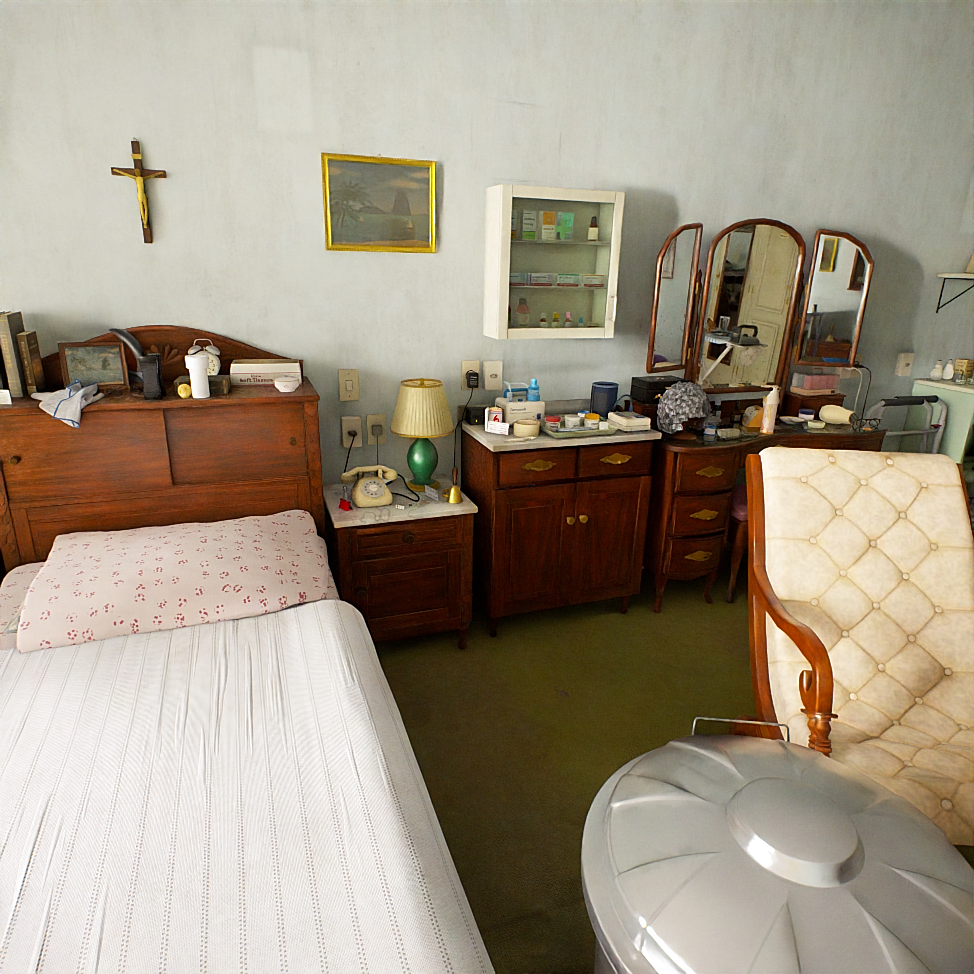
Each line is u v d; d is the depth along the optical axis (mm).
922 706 1750
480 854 1705
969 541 1873
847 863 806
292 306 2384
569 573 2673
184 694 1411
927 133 3109
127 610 1621
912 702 1759
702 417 2762
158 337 2242
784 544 1897
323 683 1447
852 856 812
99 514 2039
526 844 1738
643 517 2715
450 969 871
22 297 2099
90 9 1940
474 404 2744
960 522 1889
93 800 1129
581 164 2587
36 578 1707
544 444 2437
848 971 713
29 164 2002
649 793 948
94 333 2198
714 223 2868
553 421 2546
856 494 1938
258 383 2255
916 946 738
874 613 1852
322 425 2554
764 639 1927
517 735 2137
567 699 2319
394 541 2338
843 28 2792
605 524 2661
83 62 1972
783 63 2748
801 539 1903
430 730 2149
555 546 2617
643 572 3289
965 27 3000
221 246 2247
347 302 2445
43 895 961
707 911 777
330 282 2403
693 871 819
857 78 2889
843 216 3090
